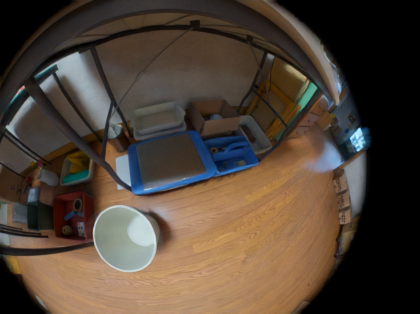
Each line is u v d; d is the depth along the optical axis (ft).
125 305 0.978
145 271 1.449
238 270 1.355
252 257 1.439
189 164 1.725
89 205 1.810
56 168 2.378
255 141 2.615
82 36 0.224
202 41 1.144
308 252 0.984
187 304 1.068
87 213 1.662
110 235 1.269
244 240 1.633
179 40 1.116
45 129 1.595
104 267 1.405
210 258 1.546
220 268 1.431
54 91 1.058
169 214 1.934
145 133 2.058
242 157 2.398
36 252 0.281
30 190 1.989
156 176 1.651
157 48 1.209
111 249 1.100
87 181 2.208
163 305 1.061
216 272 1.399
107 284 1.212
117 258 1.012
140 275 1.403
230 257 1.513
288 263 1.102
